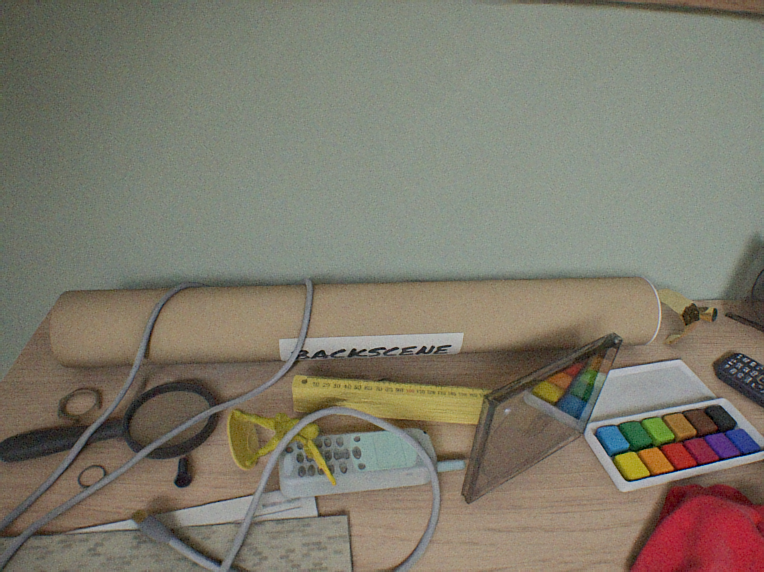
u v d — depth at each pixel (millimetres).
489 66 511
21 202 556
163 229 589
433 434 495
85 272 614
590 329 556
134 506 419
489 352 592
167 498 427
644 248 654
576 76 522
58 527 400
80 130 516
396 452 447
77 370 537
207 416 479
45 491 424
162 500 425
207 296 521
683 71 526
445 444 486
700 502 406
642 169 589
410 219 606
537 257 650
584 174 588
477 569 392
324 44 488
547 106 539
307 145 545
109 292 521
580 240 640
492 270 657
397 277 652
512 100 532
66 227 578
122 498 424
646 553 394
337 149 550
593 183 595
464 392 495
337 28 481
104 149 530
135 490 431
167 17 463
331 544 396
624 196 608
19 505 405
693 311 601
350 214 596
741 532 382
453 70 511
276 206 583
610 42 505
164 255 609
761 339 632
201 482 441
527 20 488
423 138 550
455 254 639
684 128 563
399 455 445
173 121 519
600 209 616
